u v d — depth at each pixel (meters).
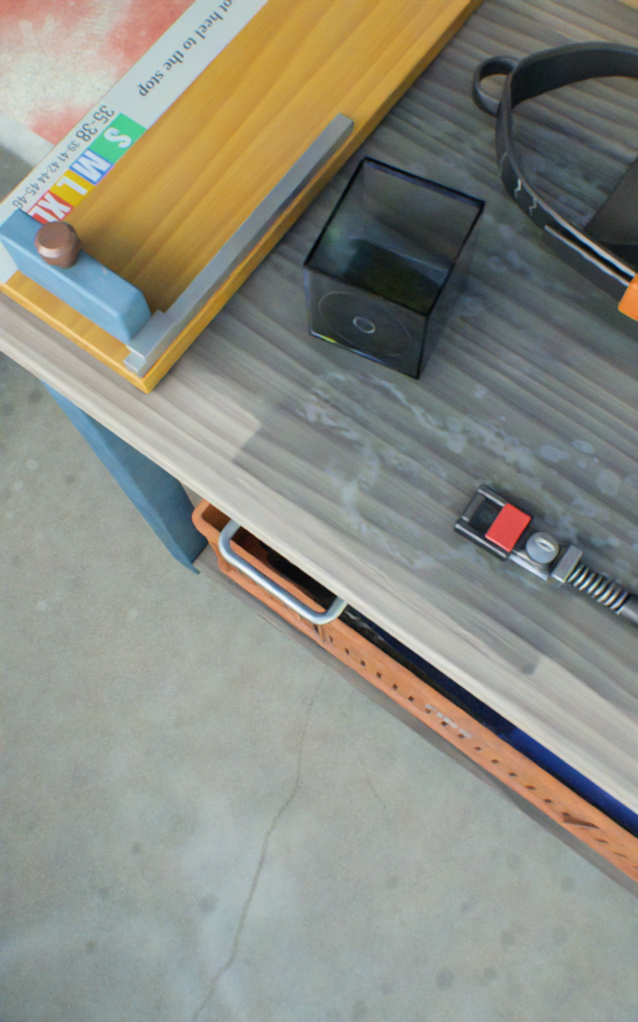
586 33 0.610
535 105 0.594
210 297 0.538
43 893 1.191
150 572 1.319
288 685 1.258
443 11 0.596
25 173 1.550
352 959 1.147
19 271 0.552
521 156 0.583
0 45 1.641
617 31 0.609
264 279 0.565
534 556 0.484
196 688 1.263
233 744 1.237
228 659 1.273
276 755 1.229
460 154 0.586
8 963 1.167
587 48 0.544
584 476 0.514
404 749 1.223
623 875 1.092
